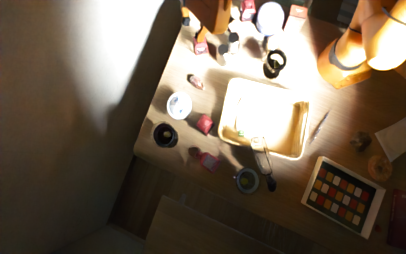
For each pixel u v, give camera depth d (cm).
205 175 102.5
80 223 131.9
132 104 143.2
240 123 102.8
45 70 76.2
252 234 165.0
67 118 93.6
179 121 106.3
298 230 96.9
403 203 92.3
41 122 81.9
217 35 110.3
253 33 109.1
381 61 68.0
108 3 93.3
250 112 104.3
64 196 109.2
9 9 59.7
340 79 97.5
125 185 175.6
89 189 128.7
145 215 171.8
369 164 96.1
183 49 110.6
